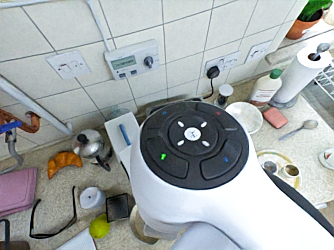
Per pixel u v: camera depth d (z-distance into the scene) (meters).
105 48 0.576
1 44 0.492
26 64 0.548
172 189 0.107
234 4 0.607
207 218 0.132
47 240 0.750
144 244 0.728
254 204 0.115
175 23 0.585
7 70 0.549
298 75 0.783
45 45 0.519
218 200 0.109
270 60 0.879
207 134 0.122
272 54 0.885
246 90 0.992
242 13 0.647
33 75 0.582
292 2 0.691
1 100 0.626
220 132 0.123
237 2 0.606
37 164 0.869
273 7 0.676
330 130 0.889
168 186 0.107
